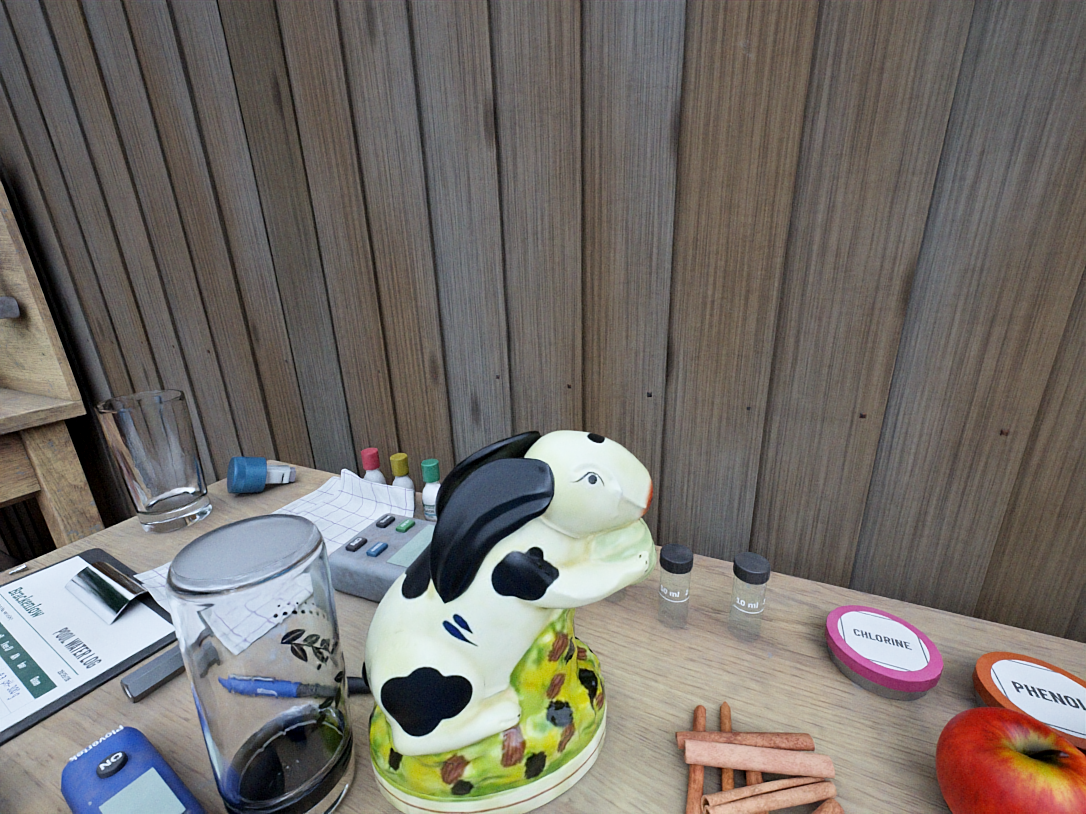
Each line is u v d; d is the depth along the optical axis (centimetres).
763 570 34.8
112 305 96.2
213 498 60.9
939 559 47.7
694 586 42.8
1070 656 35.0
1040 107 35.9
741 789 24.8
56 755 29.9
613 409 57.6
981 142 37.8
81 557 49.1
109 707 32.9
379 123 59.0
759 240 45.6
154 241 84.6
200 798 27.2
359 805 26.6
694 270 49.1
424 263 62.1
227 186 73.0
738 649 36.0
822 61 40.3
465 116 54.0
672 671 34.3
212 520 55.8
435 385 67.6
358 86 58.8
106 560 48.4
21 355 108.3
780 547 54.2
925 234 40.9
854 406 46.6
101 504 126.6
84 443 119.7
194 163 74.0
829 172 42.2
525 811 25.8
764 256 45.8
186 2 65.6
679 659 35.3
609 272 52.8
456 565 22.5
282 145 65.7
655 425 55.6
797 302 46.2
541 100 50.2
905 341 43.7
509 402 63.1
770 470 52.2
